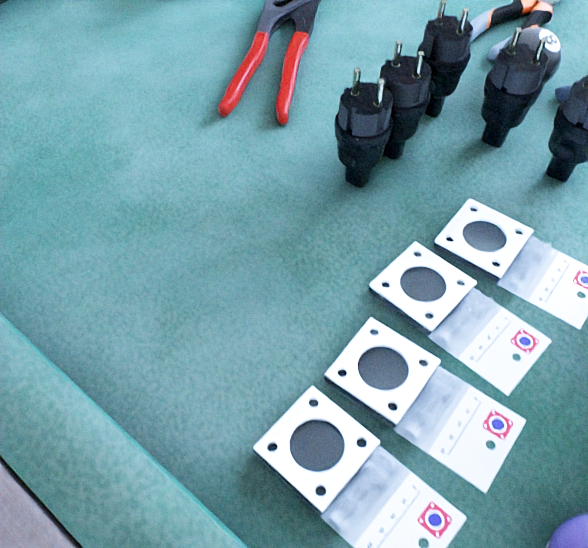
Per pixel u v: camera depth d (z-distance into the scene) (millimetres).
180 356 369
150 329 381
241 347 372
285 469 317
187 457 331
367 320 381
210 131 494
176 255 417
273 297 394
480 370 358
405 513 310
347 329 378
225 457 331
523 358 362
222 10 604
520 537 303
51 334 381
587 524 267
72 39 579
